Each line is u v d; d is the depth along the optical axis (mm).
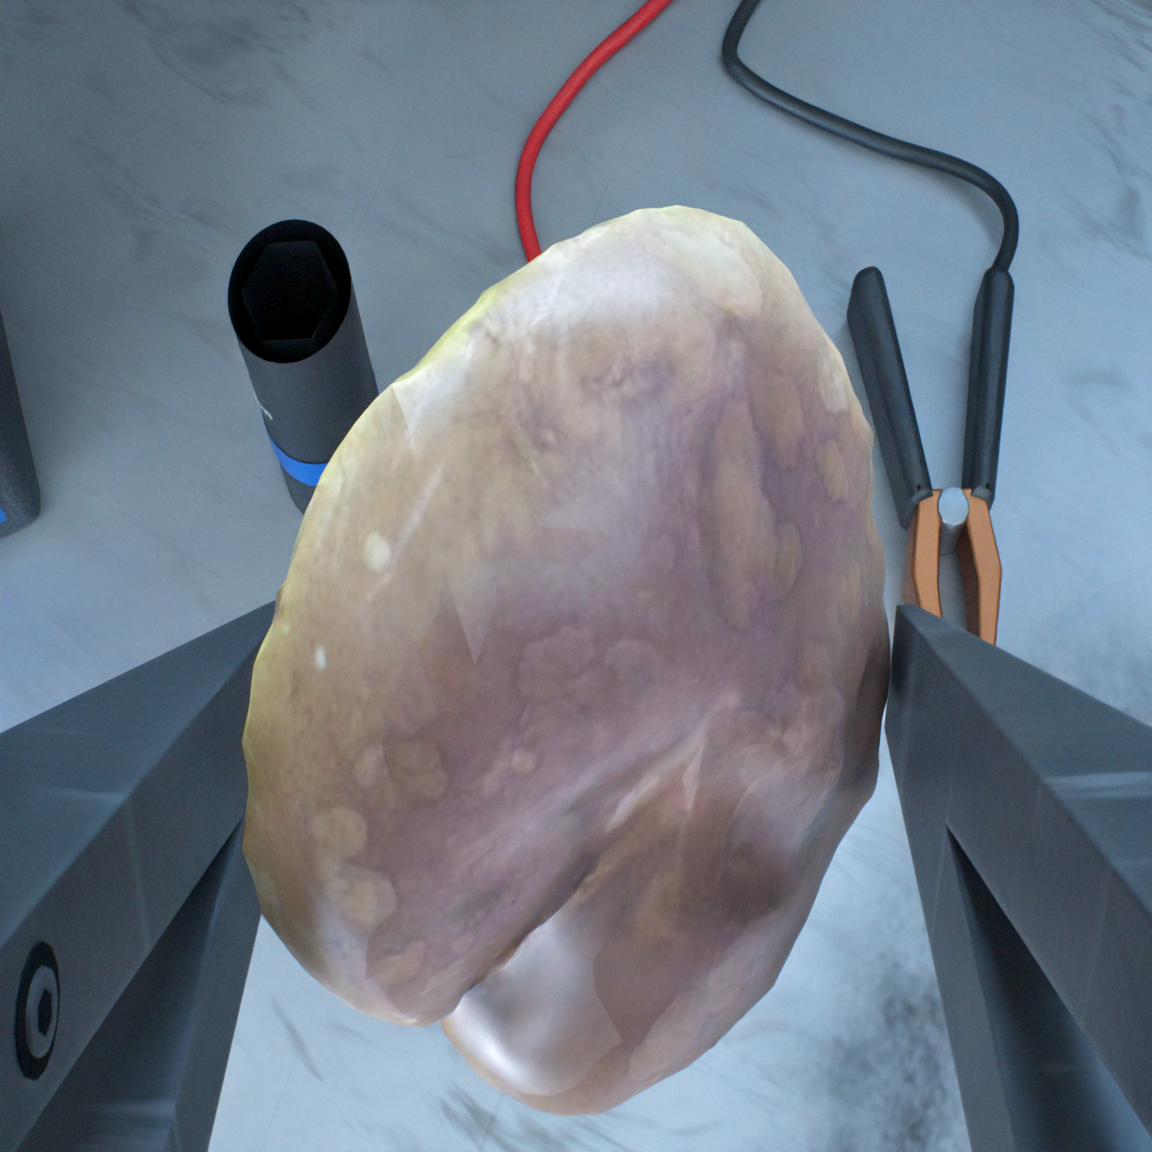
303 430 372
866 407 421
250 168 444
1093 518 411
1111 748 112
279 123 447
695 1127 374
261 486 419
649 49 451
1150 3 453
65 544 416
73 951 96
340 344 354
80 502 419
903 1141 372
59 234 440
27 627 410
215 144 446
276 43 454
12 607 412
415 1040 382
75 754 110
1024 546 410
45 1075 93
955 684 126
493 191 440
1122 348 425
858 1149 372
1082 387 422
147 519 417
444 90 449
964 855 128
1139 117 443
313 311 379
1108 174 438
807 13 453
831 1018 380
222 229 439
